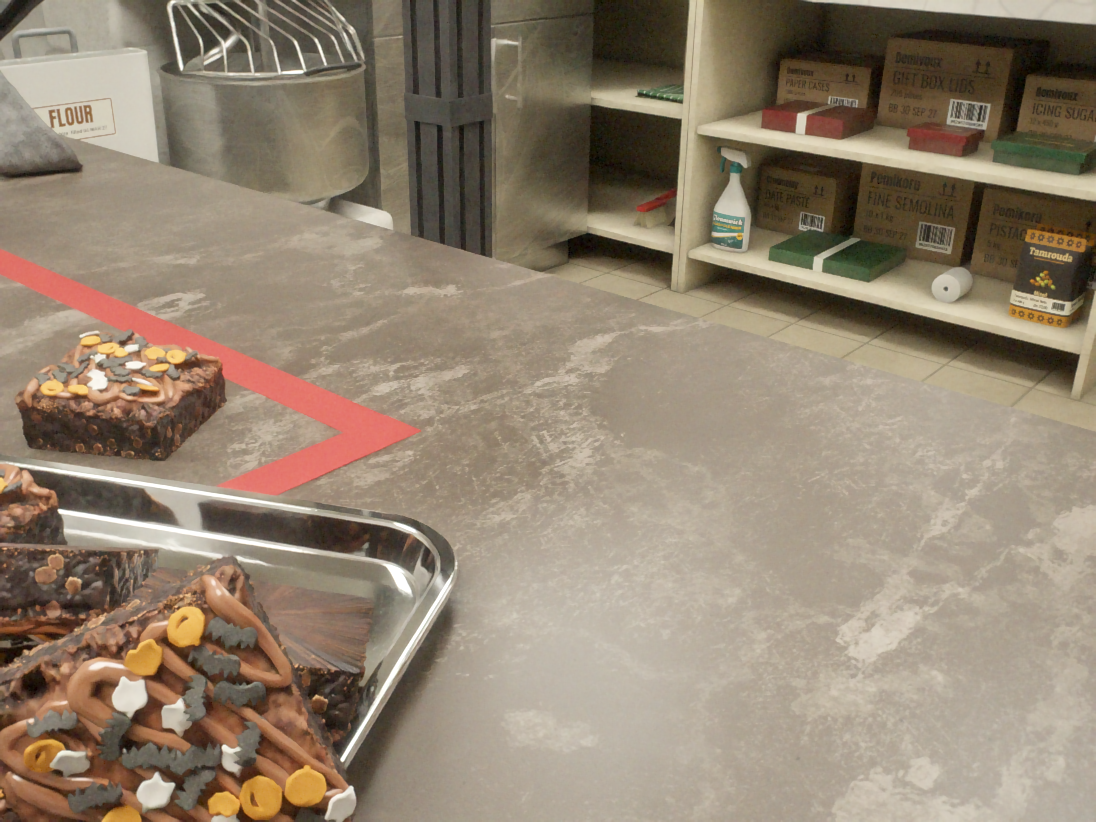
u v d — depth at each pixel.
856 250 2.887
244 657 0.294
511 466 0.569
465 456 0.578
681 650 0.434
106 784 0.289
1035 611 0.461
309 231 0.947
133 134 1.993
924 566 0.491
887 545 0.506
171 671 0.292
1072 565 0.493
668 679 0.418
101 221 0.964
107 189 1.064
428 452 0.582
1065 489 0.556
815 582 0.478
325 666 0.333
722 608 0.460
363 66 2.250
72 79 1.878
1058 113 2.575
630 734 0.390
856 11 3.121
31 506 0.475
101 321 0.746
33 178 1.098
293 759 0.296
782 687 0.415
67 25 2.345
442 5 1.029
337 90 2.148
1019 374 2.555
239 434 0.597
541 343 0.723
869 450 0.592
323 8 2.463
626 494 0.545
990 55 2.647
